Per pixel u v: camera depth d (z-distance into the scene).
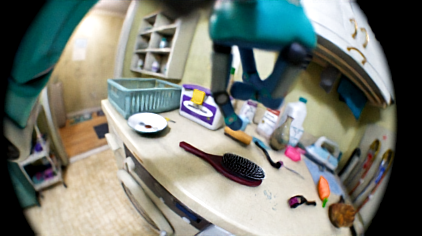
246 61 0.097
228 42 0.057
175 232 0.372
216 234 0.197
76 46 0.869
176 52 0.714
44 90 0.284
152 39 0.777
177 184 0.182
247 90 0.091
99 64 1.495
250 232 0.117
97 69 1.508
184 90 0.420
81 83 1.319
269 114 0.460
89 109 1.677
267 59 0.538
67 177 0.552
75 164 0.740
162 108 0.428
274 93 0.069
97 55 1.359
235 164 0.220
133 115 0.306
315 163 0.362
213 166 0.239
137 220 0.631
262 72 0.578
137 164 0.314
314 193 0.187
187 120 0.438
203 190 0.183
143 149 0.234
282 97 0.072
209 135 0.376
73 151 0.852
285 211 0.147
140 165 0.300
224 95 0.091
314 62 0.369
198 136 0.352
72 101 1.262
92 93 1.610
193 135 0.350
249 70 0.100
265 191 0.200
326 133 0.408
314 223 0.097
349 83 0.187
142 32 0.821
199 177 0.209
